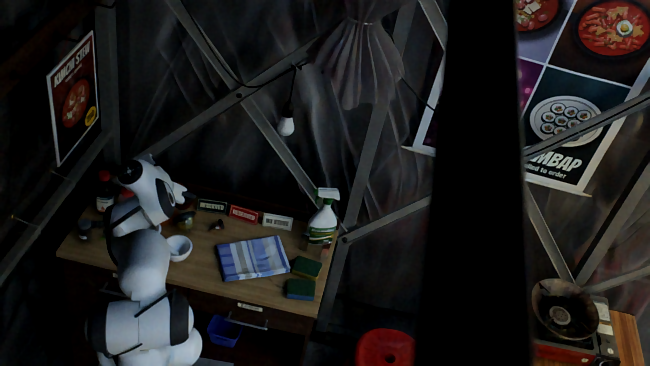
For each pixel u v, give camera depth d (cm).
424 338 17.3
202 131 406.3
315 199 233.7
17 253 197.5
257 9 249.5
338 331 320.6
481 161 21.9
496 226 19.7
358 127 278.4
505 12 29.4
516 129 22.4
